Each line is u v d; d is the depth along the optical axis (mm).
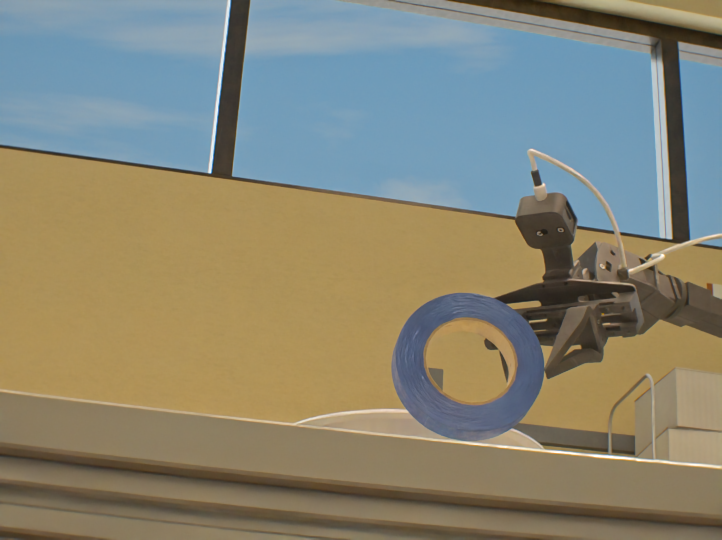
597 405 3452
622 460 673
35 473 630
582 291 1404
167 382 3254
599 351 1374
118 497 635
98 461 633
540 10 3987
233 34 3748
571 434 3330
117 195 3416
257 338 3343
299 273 3432
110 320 3285
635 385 3199
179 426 641
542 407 3420
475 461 660
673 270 3650
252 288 3391
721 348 3587
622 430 3439
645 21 4051
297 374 3327
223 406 3259
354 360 3371
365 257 3485
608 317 1404
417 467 654
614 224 1446
